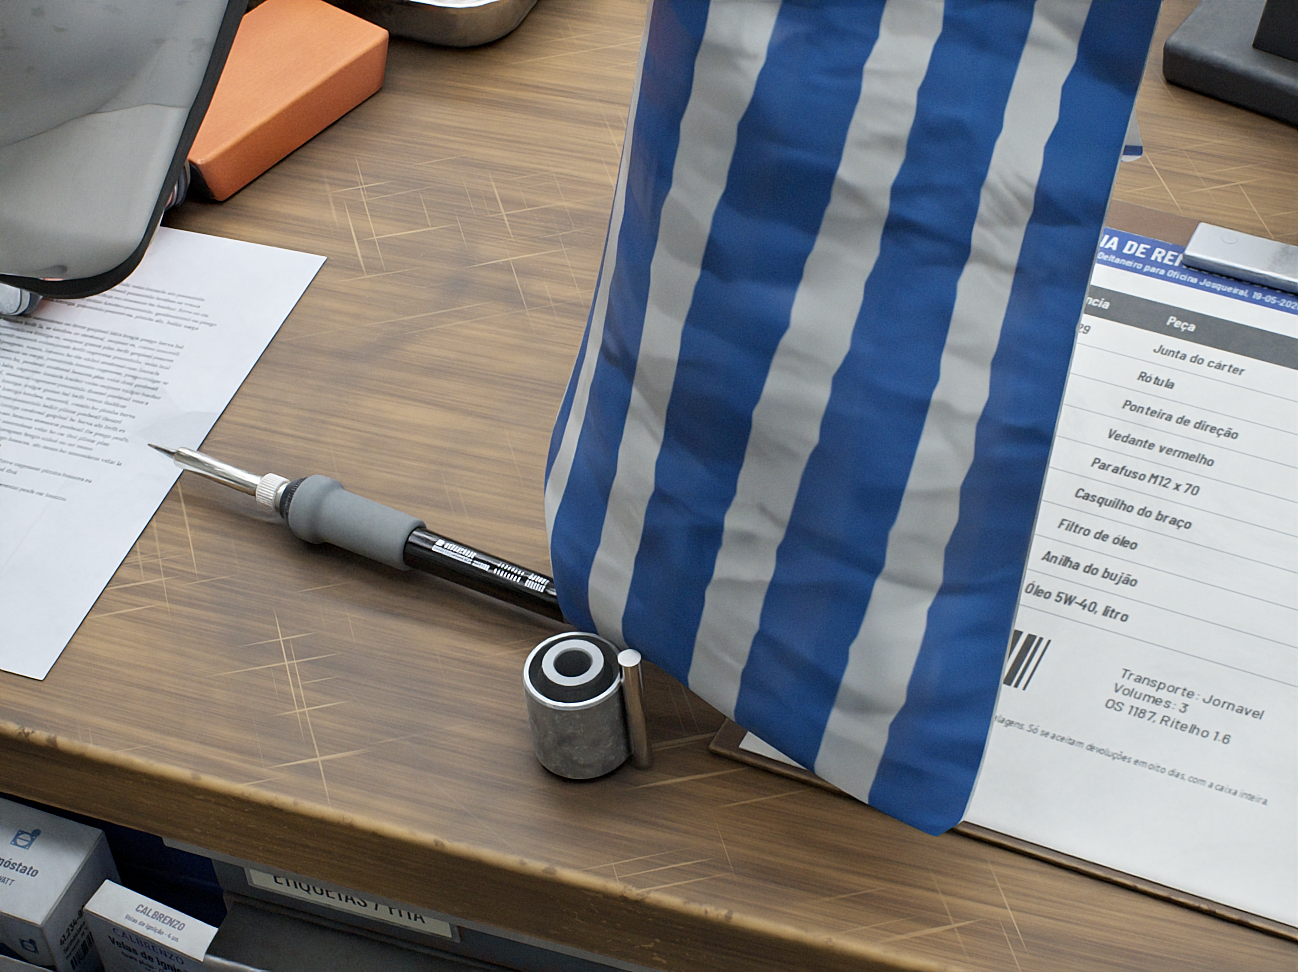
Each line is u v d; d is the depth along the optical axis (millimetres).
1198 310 1091
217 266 1165
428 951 1106
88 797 1003
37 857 1771
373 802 956
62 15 424
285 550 1045
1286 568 991
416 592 1024
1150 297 1098
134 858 1852
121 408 1107
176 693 999
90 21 437
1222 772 929
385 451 1078
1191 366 1069
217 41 501
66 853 1771
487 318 1128
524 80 1239
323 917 1121
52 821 1791
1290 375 1061
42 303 1158
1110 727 947
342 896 1097
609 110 1218
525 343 1115
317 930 1119
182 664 1009
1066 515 1019
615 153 1197
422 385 1103
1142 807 922
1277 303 1090
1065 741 945
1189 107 1188
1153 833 914
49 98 444
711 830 936
